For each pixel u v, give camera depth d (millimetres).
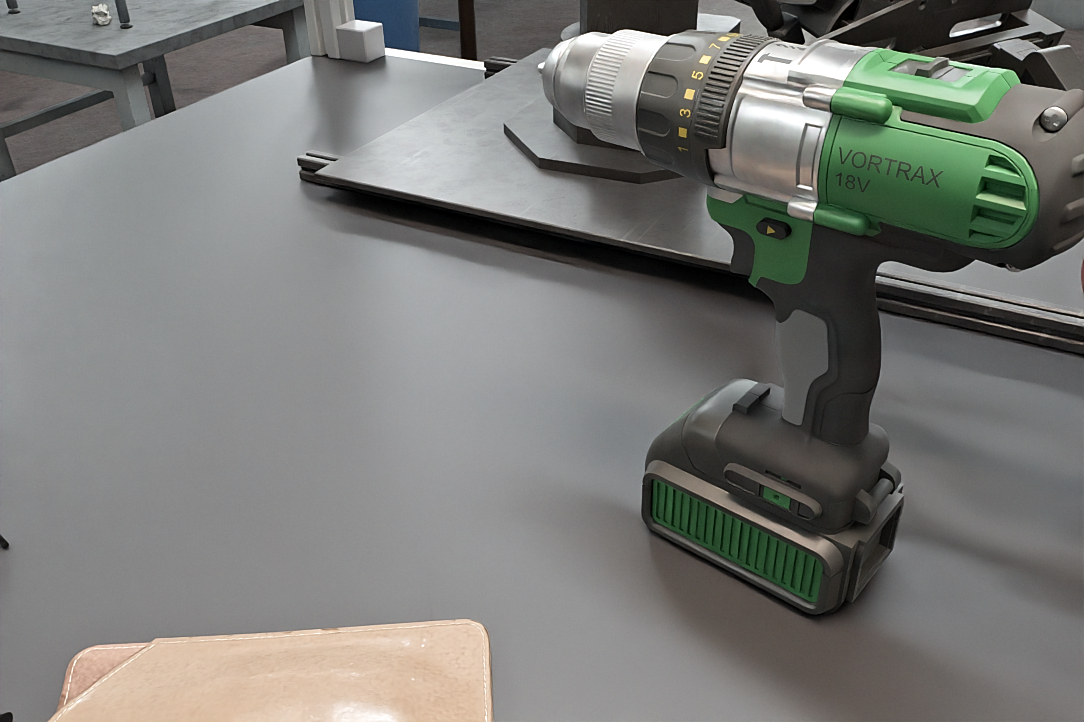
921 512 471
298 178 826
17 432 535
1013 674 391
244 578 441
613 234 668
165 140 906
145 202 789
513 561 448
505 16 4155
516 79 957
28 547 460
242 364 588
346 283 671
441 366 583
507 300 648
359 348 601
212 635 414
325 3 1082
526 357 590
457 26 3425
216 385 570
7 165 2695
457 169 768
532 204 711
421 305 644
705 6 4243
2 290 670
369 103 984
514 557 450
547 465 504
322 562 449
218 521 473
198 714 360
